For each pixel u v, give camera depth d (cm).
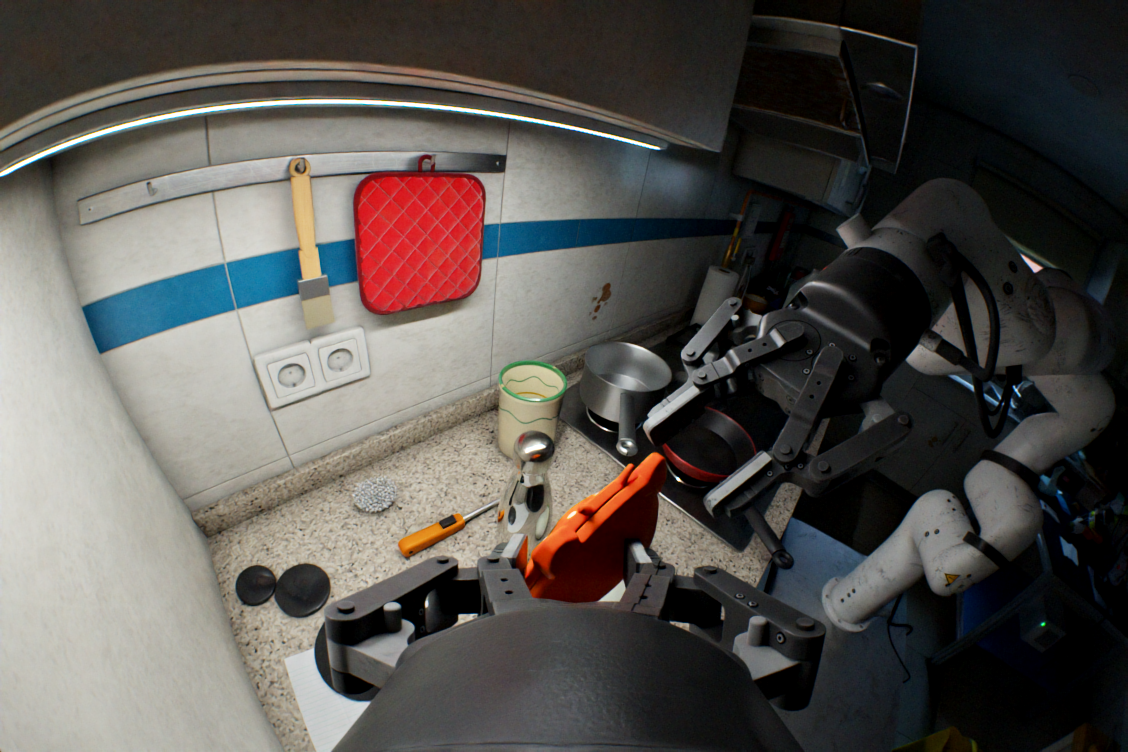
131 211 21.8
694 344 22.1
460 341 65.1
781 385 18.2
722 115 30.8
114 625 11.5
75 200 16.1
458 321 62.6
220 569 38.0
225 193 29.0
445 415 69.0
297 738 25.0
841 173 93.7
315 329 44.6
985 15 47.6
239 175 28.4
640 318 112.2
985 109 108.5
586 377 74.7
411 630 8.8
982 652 97.8
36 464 9.5
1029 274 14.4
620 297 97.6
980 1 43.3
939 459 166.6
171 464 34.8
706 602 11.7
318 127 32.8
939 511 40.1
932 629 116.2
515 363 66.9
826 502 187.4
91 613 9.7
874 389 15.7
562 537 14.8
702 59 24.6
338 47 10.0
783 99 49.3
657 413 20.3
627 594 9.7
